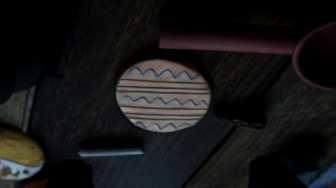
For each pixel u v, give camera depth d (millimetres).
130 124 301
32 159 304
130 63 246
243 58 260
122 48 240
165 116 287
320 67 254
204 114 292
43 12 165
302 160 346
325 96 307
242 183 407
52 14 177
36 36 156
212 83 276
